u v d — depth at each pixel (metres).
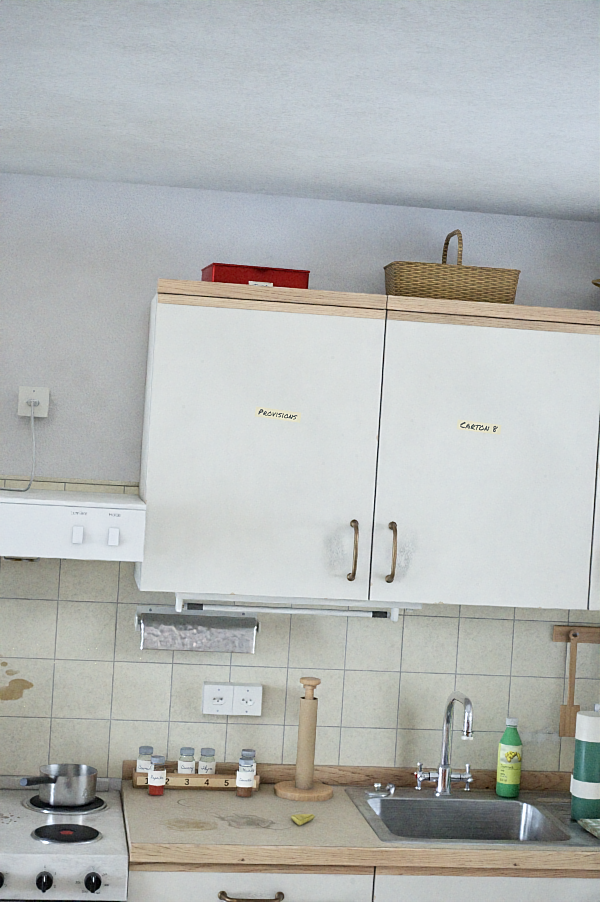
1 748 3.855
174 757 3.921
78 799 3.664
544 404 3.705
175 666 3.916
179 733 3.922
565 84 2.525
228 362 3.588
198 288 3.574
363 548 3.646
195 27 2.304
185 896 3.348
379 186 3.686
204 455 3.584
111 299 3.873
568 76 2.469
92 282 3.865
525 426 3.700
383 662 3.998
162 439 3.569
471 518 3.684
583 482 3.725
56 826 3.485
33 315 3.844
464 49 2.338
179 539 3.580
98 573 3.882
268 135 3.125
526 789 4.047
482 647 4.037
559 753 4.076
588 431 3.724
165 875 3.341
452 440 3.673
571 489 3.720
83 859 3.299
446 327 3.665
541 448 3.707
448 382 3.668
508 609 4.046
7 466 3.843
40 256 3.844
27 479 3.847
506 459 3.694
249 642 3.855
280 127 3.034
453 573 3.681
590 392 3.722
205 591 3.591
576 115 2.757
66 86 2.775
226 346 3.586
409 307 3.650
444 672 4.023
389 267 3.836
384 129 2.991
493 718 4.046
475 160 3.264
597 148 3.051
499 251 4.022
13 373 3.840
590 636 4.057
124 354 3.881
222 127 3.070
